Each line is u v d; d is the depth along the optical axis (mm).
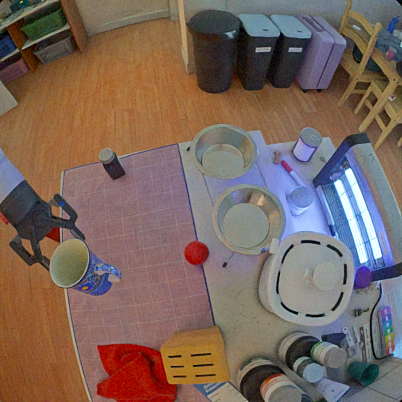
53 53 2390
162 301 570
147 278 592
